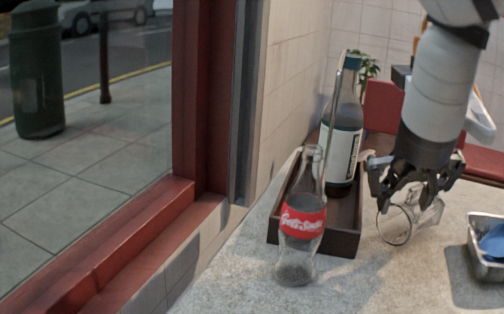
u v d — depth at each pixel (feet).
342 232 1.602
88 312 1.998
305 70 5.219
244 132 3.196
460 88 1.081
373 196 1.593
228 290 1.442
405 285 1.479
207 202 3.233
